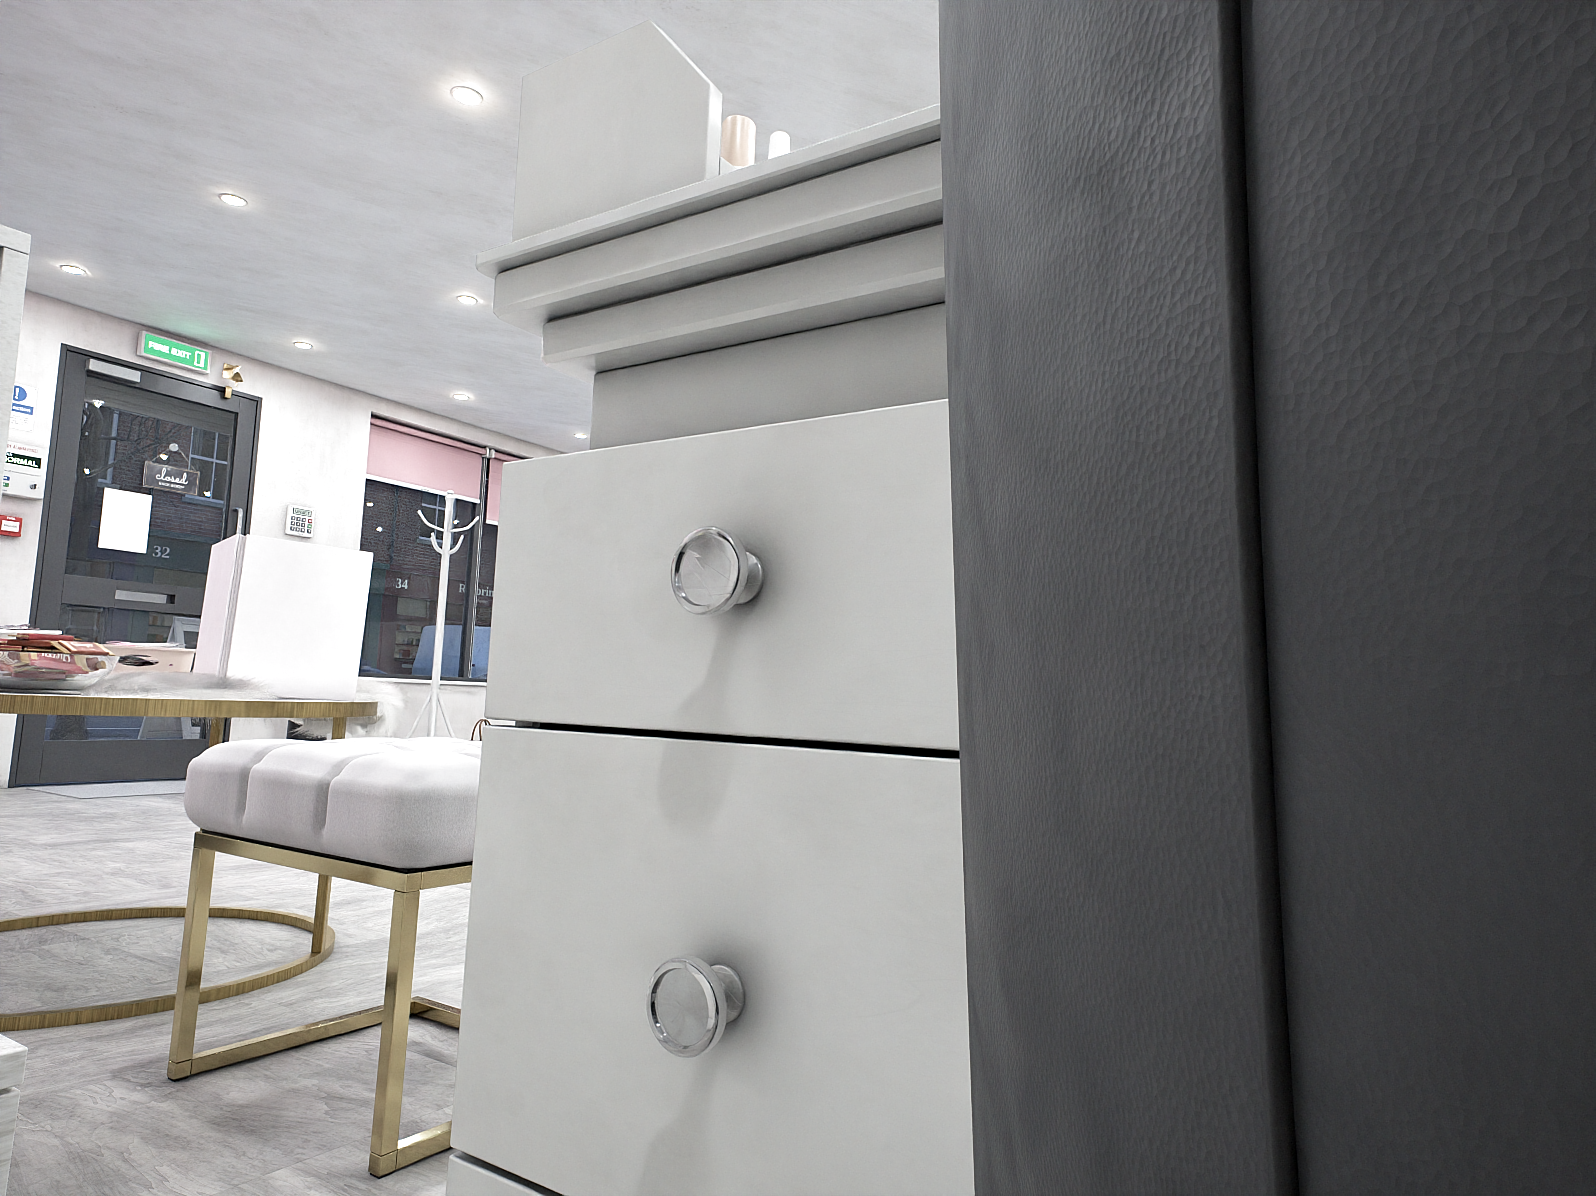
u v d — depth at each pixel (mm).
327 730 2371
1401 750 77
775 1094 387
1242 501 90
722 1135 398
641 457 462
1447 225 72
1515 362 68
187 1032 1392
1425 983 76
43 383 4874
